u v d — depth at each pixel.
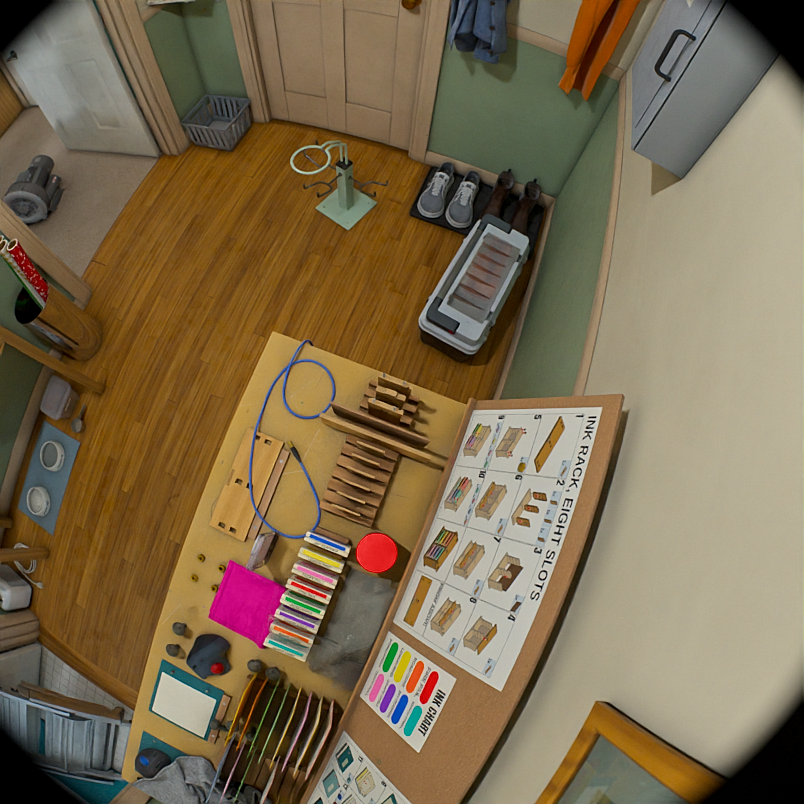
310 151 2.116
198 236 1.976
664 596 0.380
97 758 1.243
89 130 1.895
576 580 0.596
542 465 0.678
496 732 0.488
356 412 0.873
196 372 1.823
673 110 0.517
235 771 0.755
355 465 0.950
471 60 1.432
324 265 1.959
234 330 1.873
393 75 1.677
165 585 1.608
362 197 2.047
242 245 1.970
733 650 0.244
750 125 0.405
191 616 0.875
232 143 2.056
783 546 0.244
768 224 0.366
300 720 0.784
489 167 1.999
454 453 0.864
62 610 1.527
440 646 0.662
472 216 2.019
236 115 2.095
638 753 0.254
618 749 0.286
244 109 1.965
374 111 1.927
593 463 0.597
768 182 0.367
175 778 0.711
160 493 1.698
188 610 0.878
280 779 0.758
